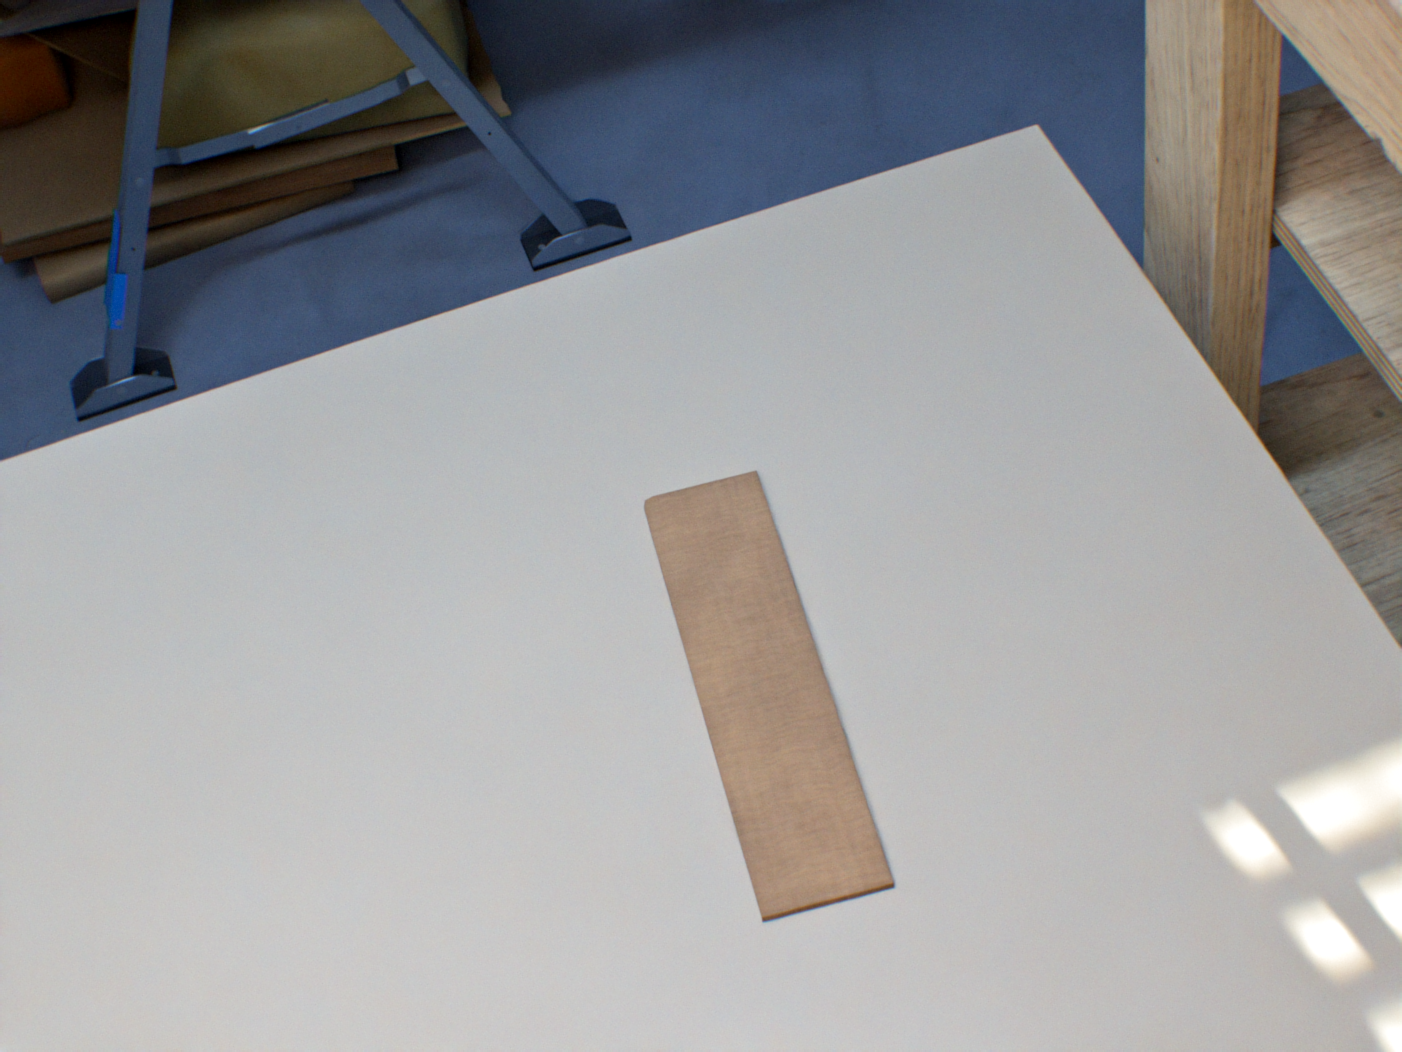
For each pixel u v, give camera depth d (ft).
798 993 3.360
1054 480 3.922
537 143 9.009
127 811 3.698
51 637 3.949
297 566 3.989
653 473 4.033
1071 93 8.855
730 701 3.691
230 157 8.814
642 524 3.962
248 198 8.719
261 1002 3.446
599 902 3.497
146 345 8.542
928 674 3.698
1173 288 4.634
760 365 4.168
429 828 3.616
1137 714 3.603
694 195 8.714
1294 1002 3.253
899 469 3.976
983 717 3.633
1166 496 3.873
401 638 3.863
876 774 3.588
